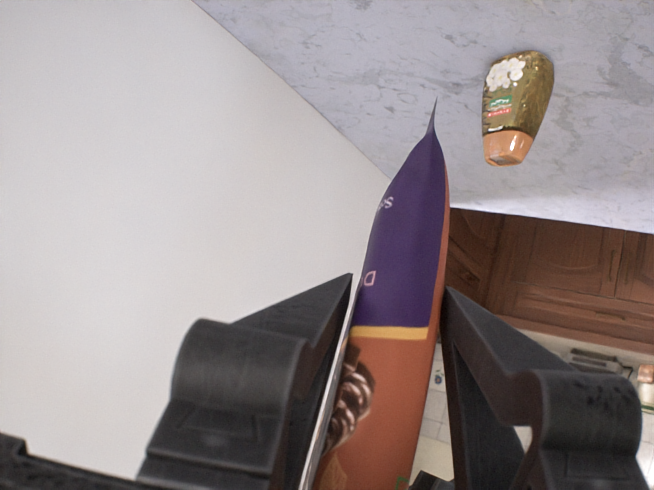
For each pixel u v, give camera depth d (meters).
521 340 0.127
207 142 0.627
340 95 0.719
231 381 0.090
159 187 0.582
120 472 0.595
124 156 0.537
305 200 0.799
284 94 0.720
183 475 0.078
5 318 0.455
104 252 0.538
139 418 0.610
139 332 0.593
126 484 0.076
